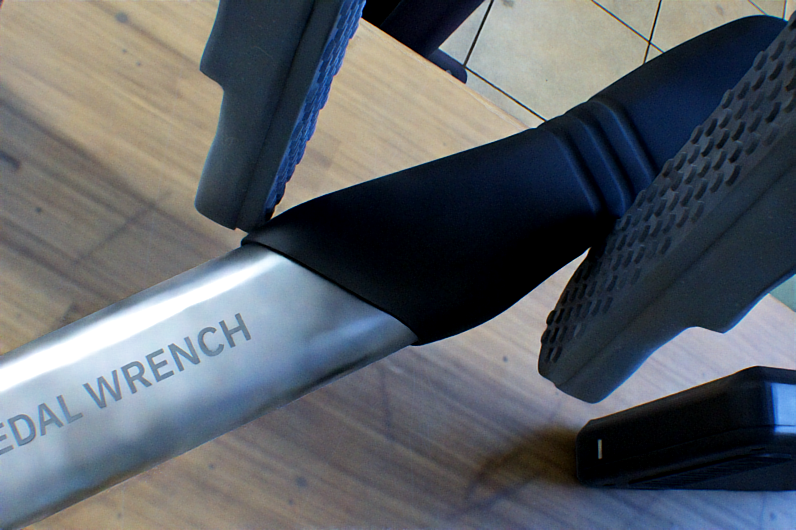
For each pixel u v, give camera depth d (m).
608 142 0.161
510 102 1.536
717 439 0.250
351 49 0.326
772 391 0.245
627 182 0.160
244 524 0.261
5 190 0.259
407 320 0.151
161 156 0.284
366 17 1.009
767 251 0.122
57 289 0.258
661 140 0.163
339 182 0.308
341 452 0.280
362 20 0.333
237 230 0.287
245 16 0.120
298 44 0.122
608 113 0.162
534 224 0.155
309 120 0.144
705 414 0.256
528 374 0.317
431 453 0.293
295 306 0.148
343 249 0.149
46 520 0.238
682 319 0.137
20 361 0.139
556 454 0.313
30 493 0.135
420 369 0.300
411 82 0.333
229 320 0.146
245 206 0.151
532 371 0.318
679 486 0.316
